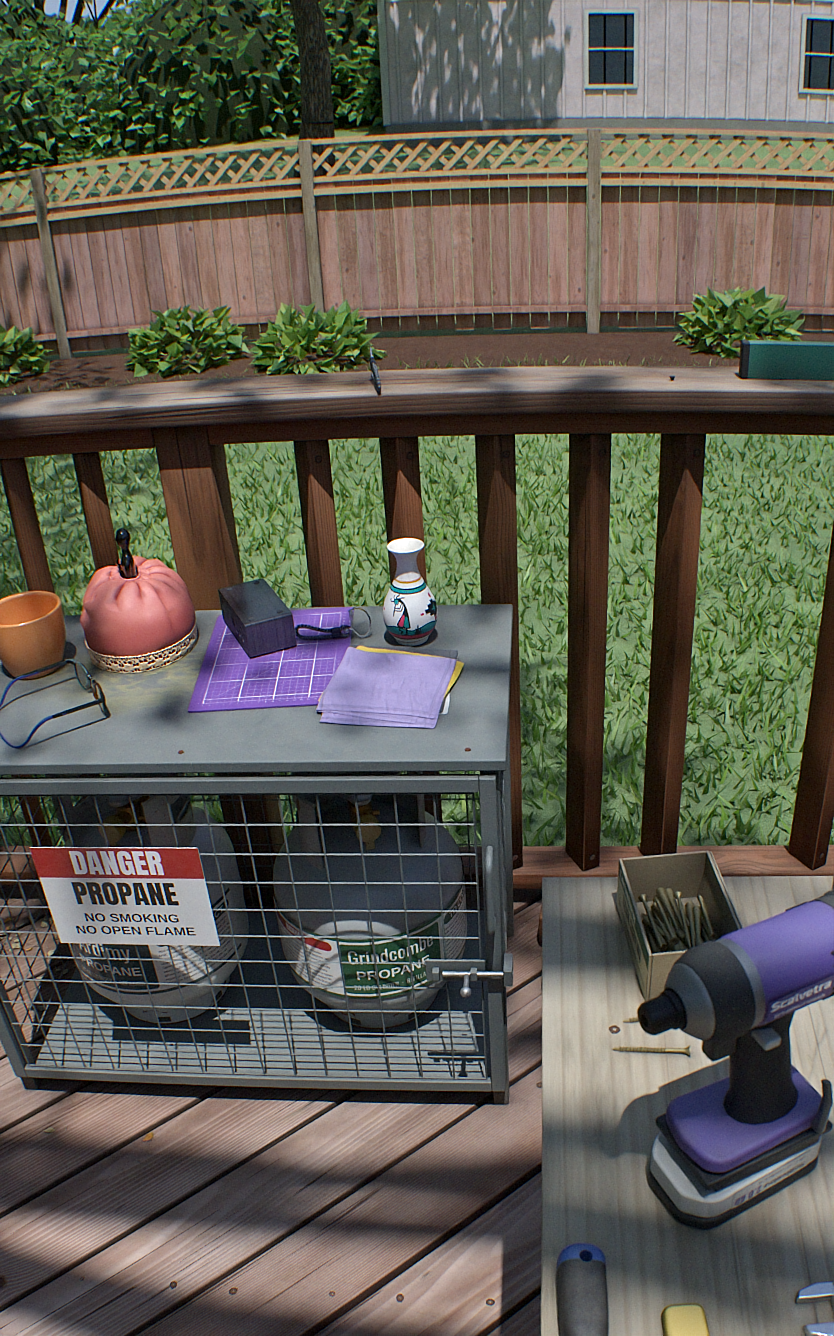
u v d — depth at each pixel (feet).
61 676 5.554
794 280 27.067
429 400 5.503
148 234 26.863
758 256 26.768
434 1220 5.572
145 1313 5.150
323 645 5.678
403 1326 5.100
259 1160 5.888
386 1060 6.242
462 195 26.226
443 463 20.302
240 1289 5.263
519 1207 5.624
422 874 5.878
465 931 6.348
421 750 4.897
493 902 5.095
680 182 25.725
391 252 27.090
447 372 5.769
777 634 14.515
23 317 28.092
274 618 5.532
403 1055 5.914
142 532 17.960
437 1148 5.934
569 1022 3.153
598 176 25.742
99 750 4.985
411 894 5.815
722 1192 2.544
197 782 4.926
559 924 3.480
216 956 6.197
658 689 6.646
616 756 12.390
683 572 6.102
